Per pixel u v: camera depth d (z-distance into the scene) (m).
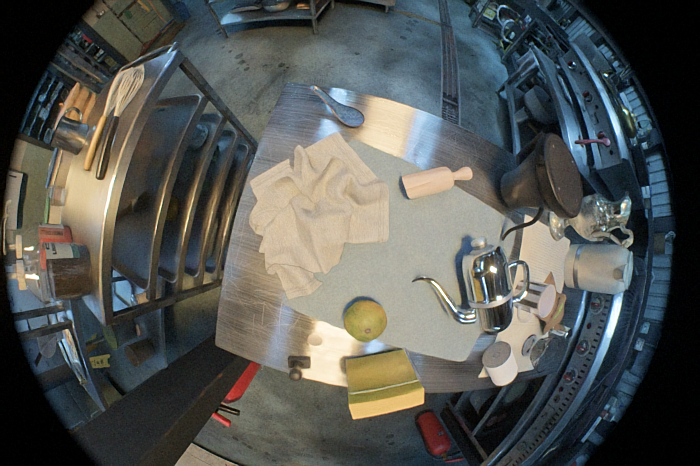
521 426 0.381
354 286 0.398
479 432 0.635
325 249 0.367
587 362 0.261
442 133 0.413
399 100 1.136
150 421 0.161
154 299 0.388
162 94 1.145
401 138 0.412
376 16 1.176
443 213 0.403
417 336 0.394
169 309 1.083
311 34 1.161
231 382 0.510
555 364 0.388
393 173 0.406
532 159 0.266
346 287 0.398
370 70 1.145
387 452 1.042
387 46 1.157
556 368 0.387
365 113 0.414
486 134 1.132
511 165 0.412
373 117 0.413
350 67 1.145
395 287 0.398
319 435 1.052
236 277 0.400
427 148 0.411
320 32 1.162
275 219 0.379
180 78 1.150
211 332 1.080
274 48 1.154
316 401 1.066
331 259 0.387
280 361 0.394
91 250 0.202
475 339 0.393
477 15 1.092
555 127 0.867
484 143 0.413
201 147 0.527
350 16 1.173
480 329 0.332
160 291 0.870
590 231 0.248
